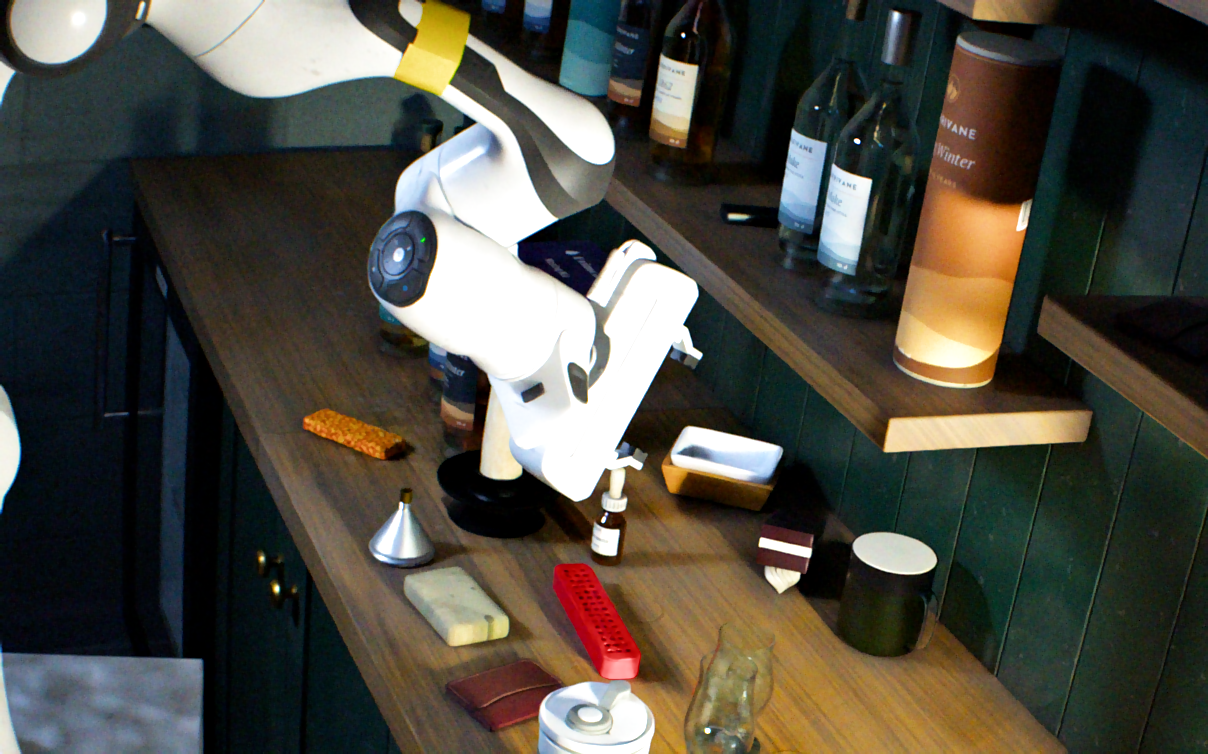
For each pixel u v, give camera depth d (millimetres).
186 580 2623
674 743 1749
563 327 1473
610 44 2374
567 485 1567
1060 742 1873
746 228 2056
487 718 1712
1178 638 1706
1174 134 1646
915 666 1949
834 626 1989
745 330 2356
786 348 1821
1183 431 1375
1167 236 1668
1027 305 1856
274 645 2309
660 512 2139
